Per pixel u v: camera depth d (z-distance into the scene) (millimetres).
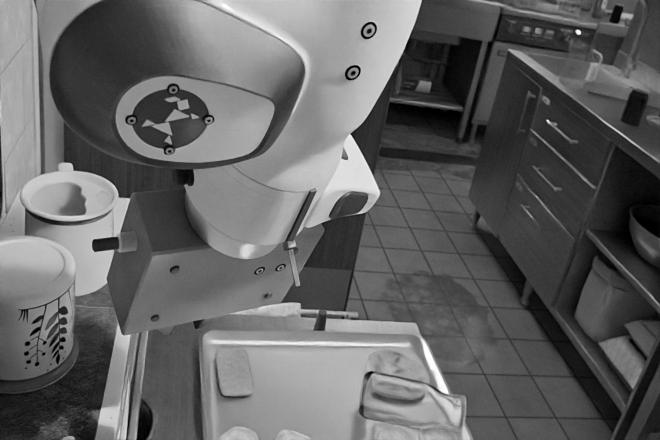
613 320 2391
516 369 2475
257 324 998
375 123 2041
